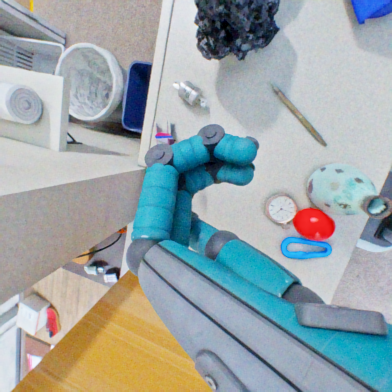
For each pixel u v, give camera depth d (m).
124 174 0.345
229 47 0.291
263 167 0.362
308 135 0.337
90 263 0.651
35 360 2.053
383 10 0.266
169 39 0.362
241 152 0.083
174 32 0.358
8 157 0.280
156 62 0.374
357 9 0.273
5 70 0.384
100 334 0.235
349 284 1.237
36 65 1.445
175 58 0.365
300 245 0.371
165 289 0.053
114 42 1.317
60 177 0.247
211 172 0.098
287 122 0.341
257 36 0.274
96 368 0.203
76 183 0.247
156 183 0.082
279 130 0.346
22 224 0.195
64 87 0.365
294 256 0.370
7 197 0.175
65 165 0.304
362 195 0.231
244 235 0.392
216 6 0.220
